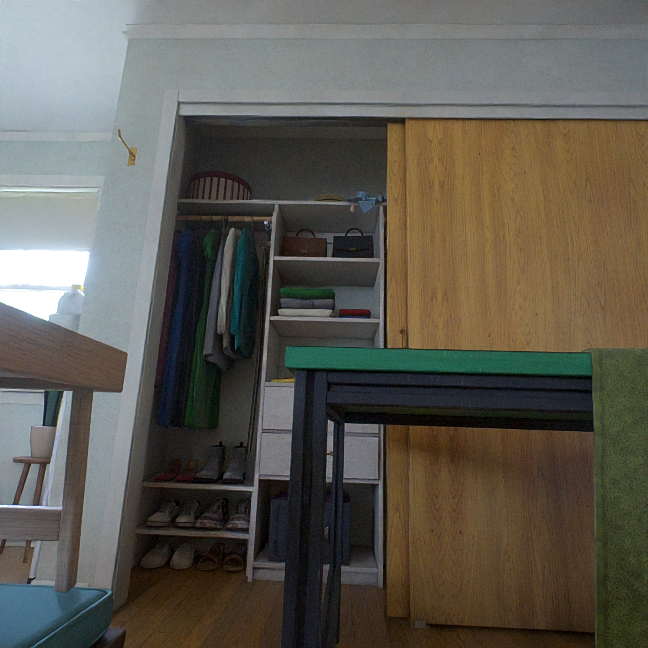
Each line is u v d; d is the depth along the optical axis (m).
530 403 0.478
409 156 1.948
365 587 1.882
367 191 2.769
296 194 2.780
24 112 2.732
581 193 1.878
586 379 0.481
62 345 0.381
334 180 2.795
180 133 2.049
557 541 1.560
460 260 1.824
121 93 2.057
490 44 2.056
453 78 2.018
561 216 1.856
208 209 2.461
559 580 1.531
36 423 2.488
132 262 1.850
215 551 2.280
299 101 1.995
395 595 1.575
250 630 1.442
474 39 2.066
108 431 1.686
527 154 1.931
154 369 1.832
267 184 2.804
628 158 1.911
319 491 0.469
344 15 2.020
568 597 1.517
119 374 0.489
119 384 0.489
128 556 1.646
